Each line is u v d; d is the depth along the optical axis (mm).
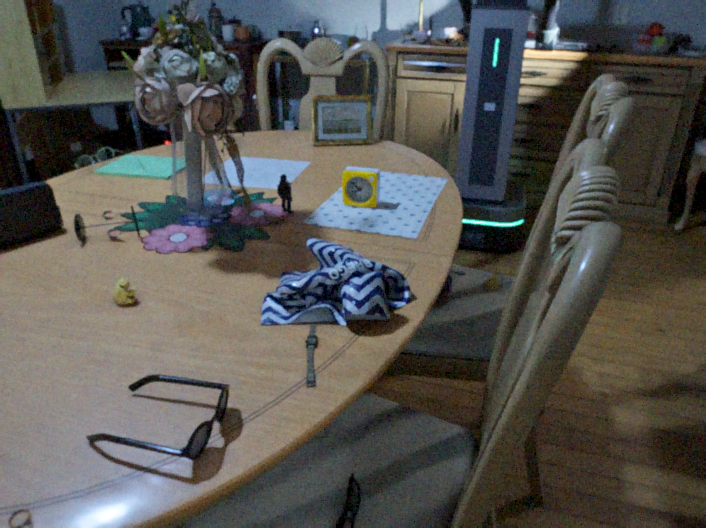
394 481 940
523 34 2372
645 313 2323
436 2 3484
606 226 475
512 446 504
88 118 3828
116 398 716
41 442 646
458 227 1224
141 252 1100
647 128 2985
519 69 2439
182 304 926
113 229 1143
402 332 857
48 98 2546
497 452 514
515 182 3038
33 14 2532
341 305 917
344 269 900
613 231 466
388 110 3400
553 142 3172
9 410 693
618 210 3224
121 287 911
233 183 1472
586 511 1447
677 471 1567
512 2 2340
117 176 1522
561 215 653
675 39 2968
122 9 3881
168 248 1112
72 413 690
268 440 654
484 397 1018
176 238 1155
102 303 926
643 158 3058
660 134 2982
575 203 581
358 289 866
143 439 653
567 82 3009
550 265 628
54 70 3079
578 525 1410
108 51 3838
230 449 641
